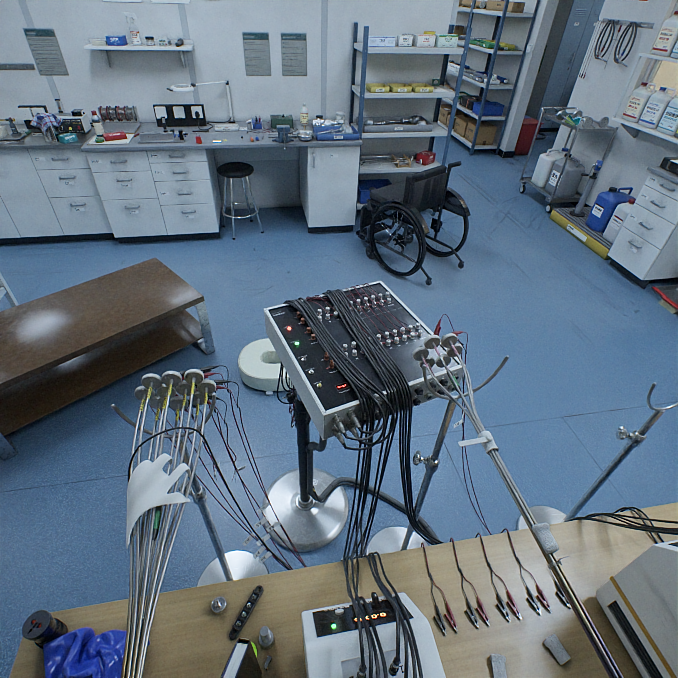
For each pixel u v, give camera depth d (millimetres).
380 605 658
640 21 3731
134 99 3602
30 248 3639
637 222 3324
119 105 3612
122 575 1669
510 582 972
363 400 1091
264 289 3252
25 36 3215
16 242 3686
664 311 3171
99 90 3518
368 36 3266
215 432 2210
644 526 978
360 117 3641
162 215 3587
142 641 603
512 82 5608
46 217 3526
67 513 1856
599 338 2901
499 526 1864
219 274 3400
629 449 1359
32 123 3099
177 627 887
